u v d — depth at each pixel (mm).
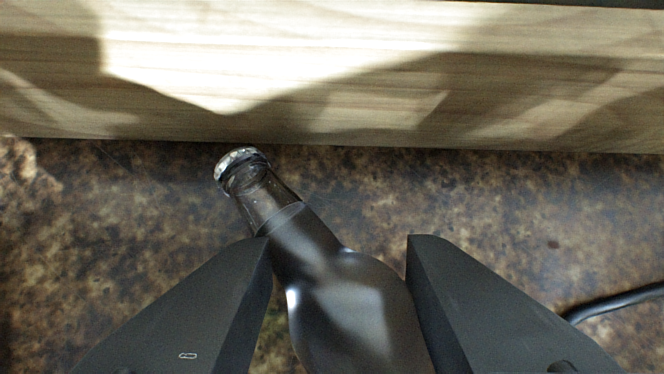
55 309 157
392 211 175
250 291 104
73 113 145
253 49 98
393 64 105
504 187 181
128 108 139
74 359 152
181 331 83
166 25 94
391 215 175
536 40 98
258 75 112
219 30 95
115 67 109
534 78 112
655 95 122
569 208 180
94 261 163
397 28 97
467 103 130
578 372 62
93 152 176
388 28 97
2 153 174
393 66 106
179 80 116
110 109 140
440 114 140
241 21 96
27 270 161
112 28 93
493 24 99
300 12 97
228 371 82
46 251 163
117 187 172
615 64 103
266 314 160
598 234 177
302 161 180
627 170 186
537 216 178
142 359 75
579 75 109
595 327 165
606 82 113
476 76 111
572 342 77
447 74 110
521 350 75
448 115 141
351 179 179
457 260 112
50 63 107
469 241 173
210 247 167
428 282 102
